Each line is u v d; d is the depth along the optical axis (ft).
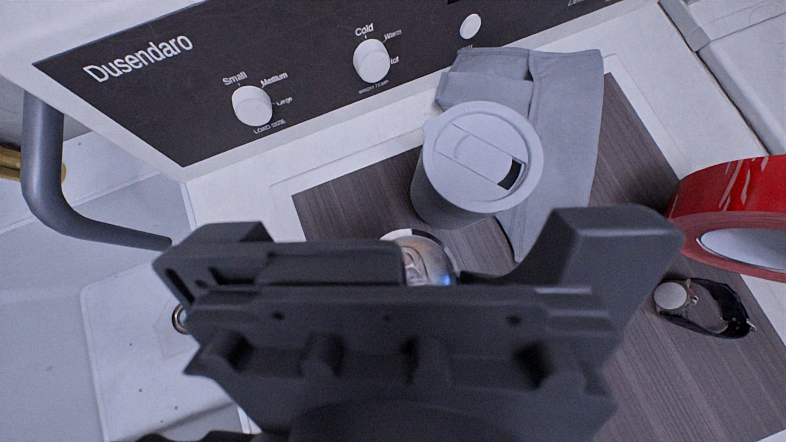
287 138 1.045
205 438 0.222
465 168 0.594
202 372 0.165
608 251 0.171
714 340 0.833
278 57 0.764
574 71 1.008
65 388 1.916
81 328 2.137
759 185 0.605
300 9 0.681
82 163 1.305
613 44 1.092
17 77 0.606
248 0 0.628
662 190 0.921
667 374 0.822
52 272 1.800
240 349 0.165
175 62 0.686
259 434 0.220
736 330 0.804
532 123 0.976
